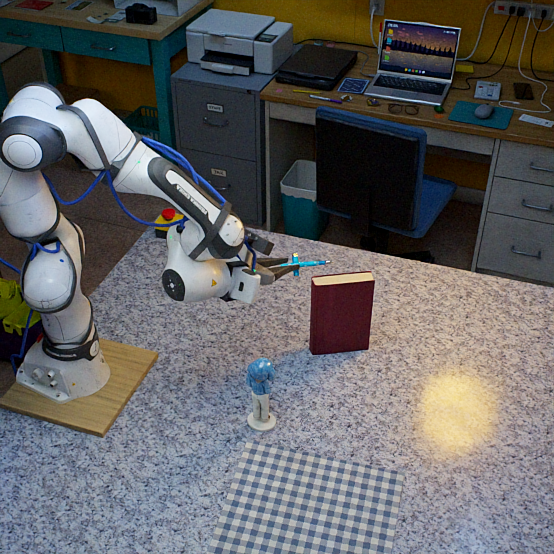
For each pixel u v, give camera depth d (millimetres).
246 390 1844
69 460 1680
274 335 1998
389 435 1732
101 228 3789
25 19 3616
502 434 1733
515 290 2141
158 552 1502
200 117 3556
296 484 1627
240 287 1654
